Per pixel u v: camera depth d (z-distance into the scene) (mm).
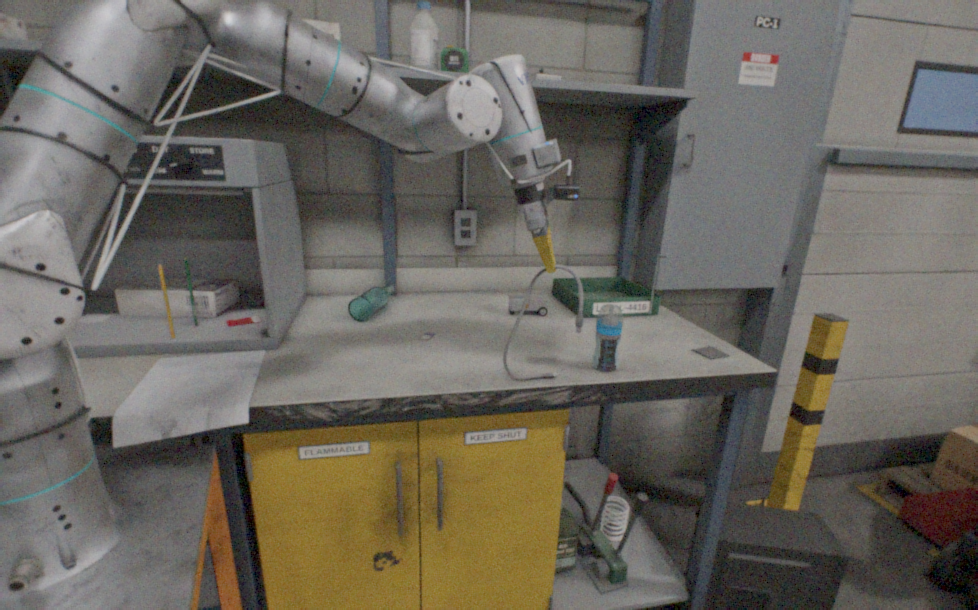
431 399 925
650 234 1676
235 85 1353
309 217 1500
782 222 1684
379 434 963
